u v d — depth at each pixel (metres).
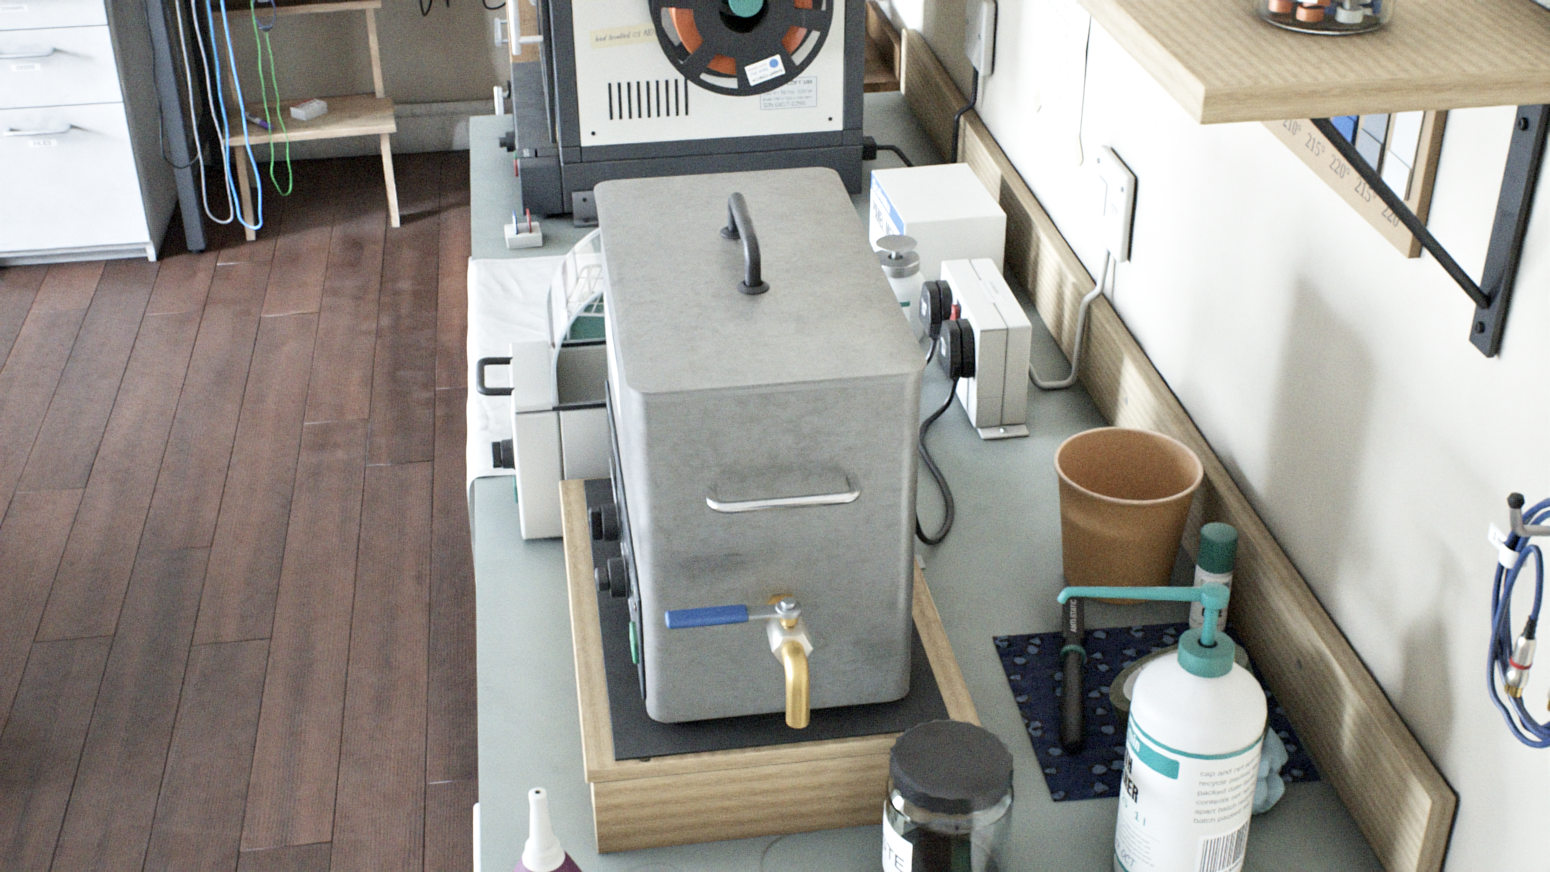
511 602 1.495
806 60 2.026
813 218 1.297
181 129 4.113
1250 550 1.407
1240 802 1.143
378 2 4.310
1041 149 1.957
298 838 2.556
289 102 4.499
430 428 3.549
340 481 3.382
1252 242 1.408
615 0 2.040
